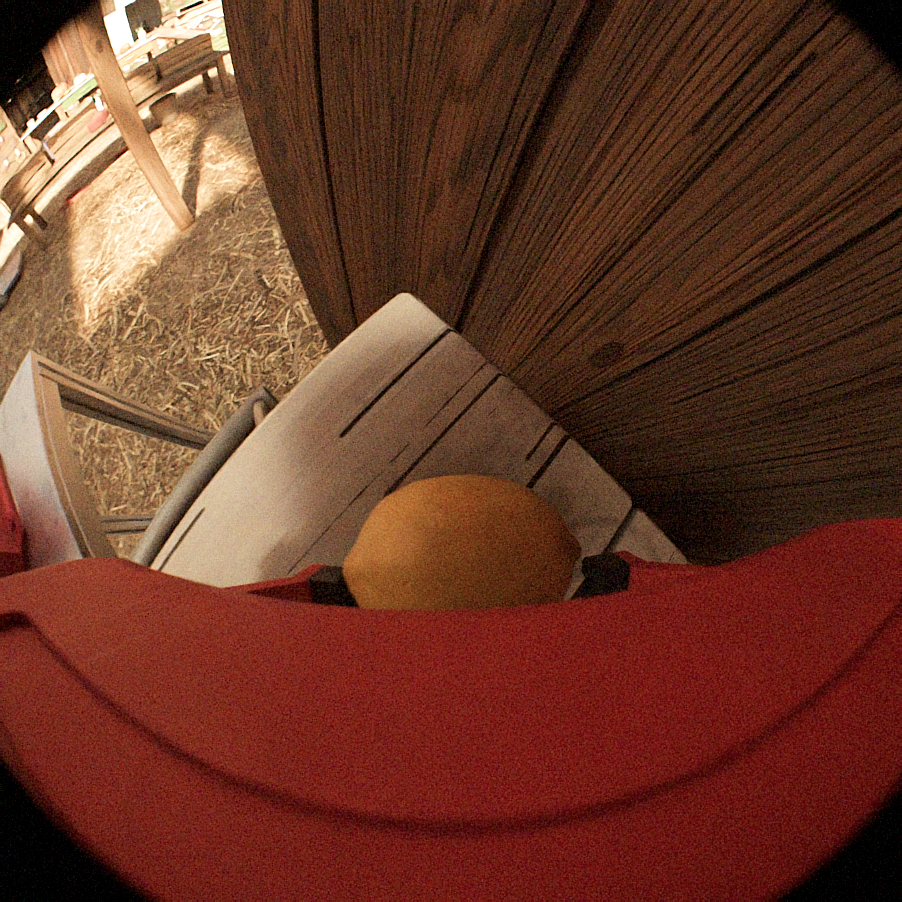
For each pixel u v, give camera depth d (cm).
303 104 16.6
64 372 20.6
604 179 11.5
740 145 5.8
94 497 68.4
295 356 95.7
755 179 6.4
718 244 9.9
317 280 51.1
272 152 25.3
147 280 87.3
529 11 5.4
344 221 29.7
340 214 28.9
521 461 12.8
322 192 27.3
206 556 9.6
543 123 11.2
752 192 6.9
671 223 10.9
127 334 82.1
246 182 104.8
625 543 13.1
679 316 14.5
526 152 12.9
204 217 97.5
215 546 9.8
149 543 13.5
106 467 72.3
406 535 7.0
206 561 9.6
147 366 82.9
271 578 10.1
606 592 7.7
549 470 13.0
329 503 11.1
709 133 6.3
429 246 24.8
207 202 99.1
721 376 14.9
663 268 13.1
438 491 8.0
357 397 12.0
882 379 6.1
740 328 12.0
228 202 100.9
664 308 14.9
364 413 12.0
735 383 14.3
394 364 12.6
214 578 9.5
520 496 8.2
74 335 73.7
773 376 11.9
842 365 7.9
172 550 9.2
